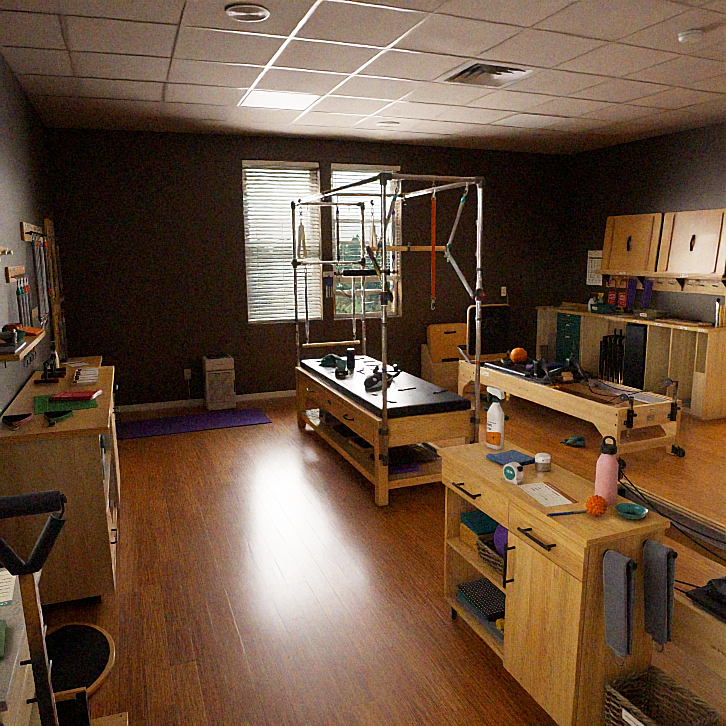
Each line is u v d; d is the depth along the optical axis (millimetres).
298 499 4158
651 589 1888
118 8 3040
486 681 2355
